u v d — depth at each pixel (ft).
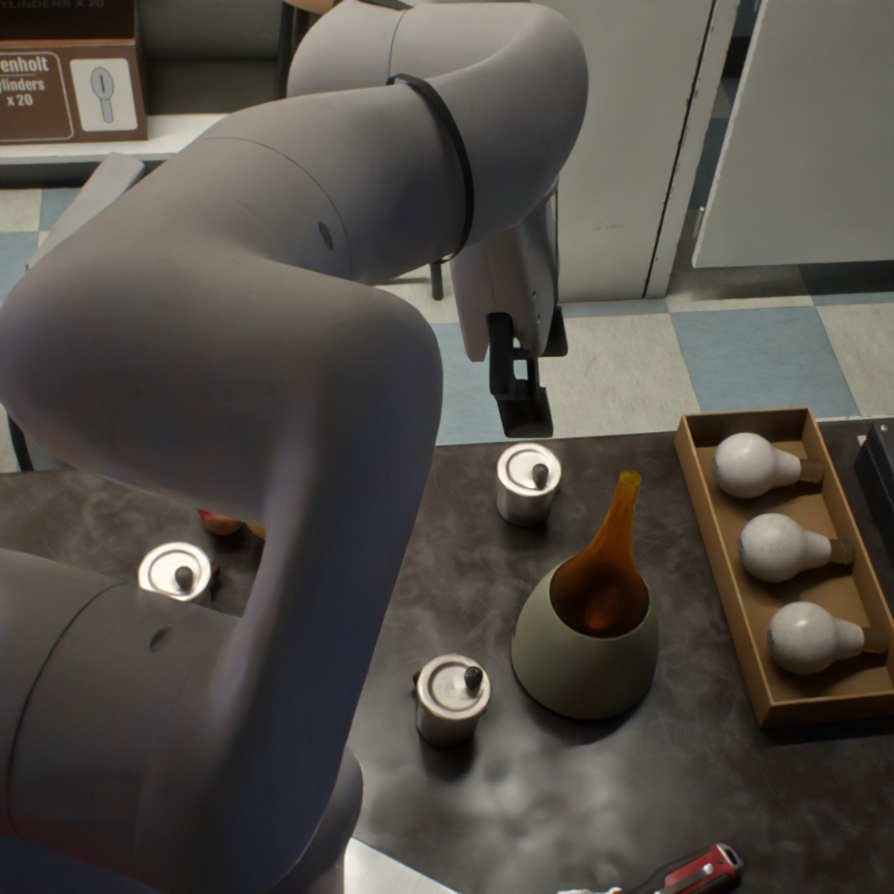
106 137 8.543
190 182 1.491
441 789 3.316
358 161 1.669
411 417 1.343
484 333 2.570
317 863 2.188
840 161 7.786
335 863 2.274
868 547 3.910
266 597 1.245
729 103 9.973
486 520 3.849
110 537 3.698
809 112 7.463
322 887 2.336
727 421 4.049
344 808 2.211
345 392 1.277
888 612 3.611
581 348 8.239
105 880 1.533
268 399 1.276
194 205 1.448
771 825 3.333
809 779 3.422
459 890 3.160
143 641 1.283
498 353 2.541
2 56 7.972
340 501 1.264
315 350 1.282
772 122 7.479
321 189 1.592
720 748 3.455
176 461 1.328
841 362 8.362
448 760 3.367
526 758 3.389
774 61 7.152
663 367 8.199
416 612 3.633
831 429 4.190
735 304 8.608
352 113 1.683
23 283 1.368
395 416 1.317
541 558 3.782
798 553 3.661
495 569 3.745
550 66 1.890
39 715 1.247
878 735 3.520
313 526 1.251
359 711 3.431
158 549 3.451
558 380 8.053
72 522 3.718
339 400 1.273
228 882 1.250
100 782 1.233
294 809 1.272
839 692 3.577
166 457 1.328
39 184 8.742
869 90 7.406
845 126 7.583
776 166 7.741
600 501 3.929
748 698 3.556
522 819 3.285
